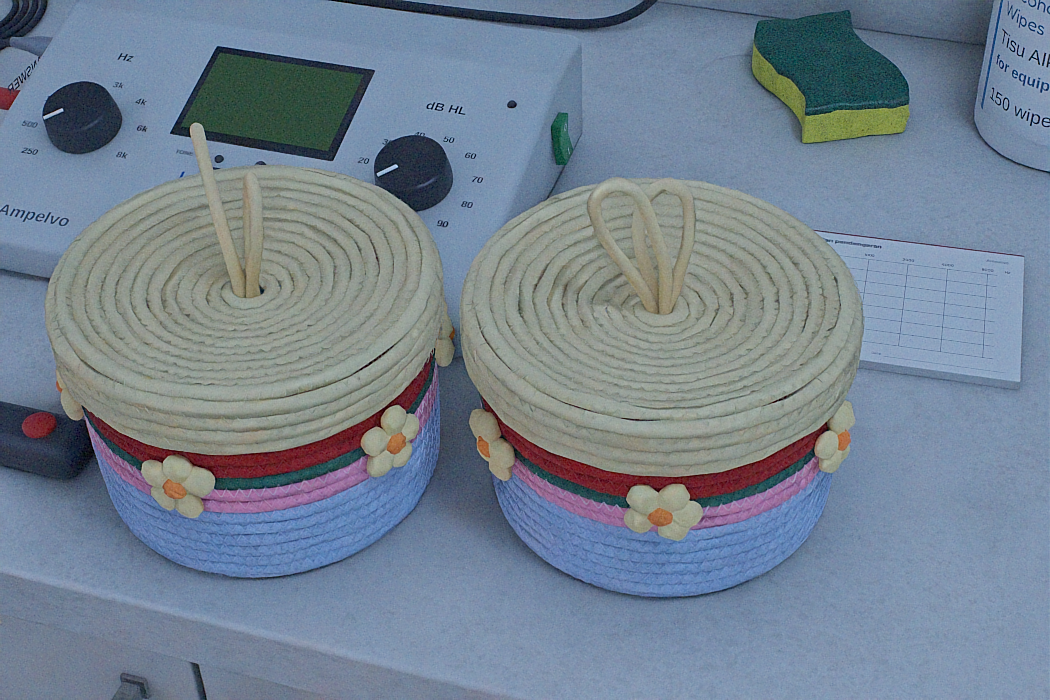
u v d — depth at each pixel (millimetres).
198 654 744
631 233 748
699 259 736
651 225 674
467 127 905
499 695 692
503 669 700
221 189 776
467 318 699
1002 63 949
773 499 698
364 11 979
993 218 934
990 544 747
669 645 707
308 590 736
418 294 709
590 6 1129
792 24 1052
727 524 693
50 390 842
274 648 722
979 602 721
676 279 707
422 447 749
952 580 731
